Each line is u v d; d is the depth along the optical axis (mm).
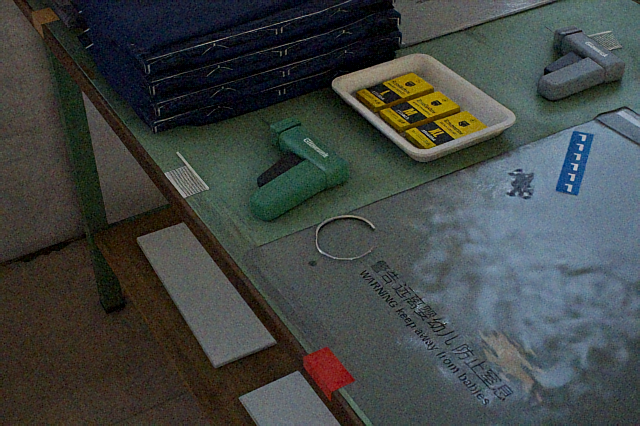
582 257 927
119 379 1796
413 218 980
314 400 1462
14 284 2018
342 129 1120
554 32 1266
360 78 1179
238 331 1579
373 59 1225
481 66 1239
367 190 1021
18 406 1745
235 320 1600
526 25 1334
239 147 1092
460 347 831
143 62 1049
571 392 788
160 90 1076
